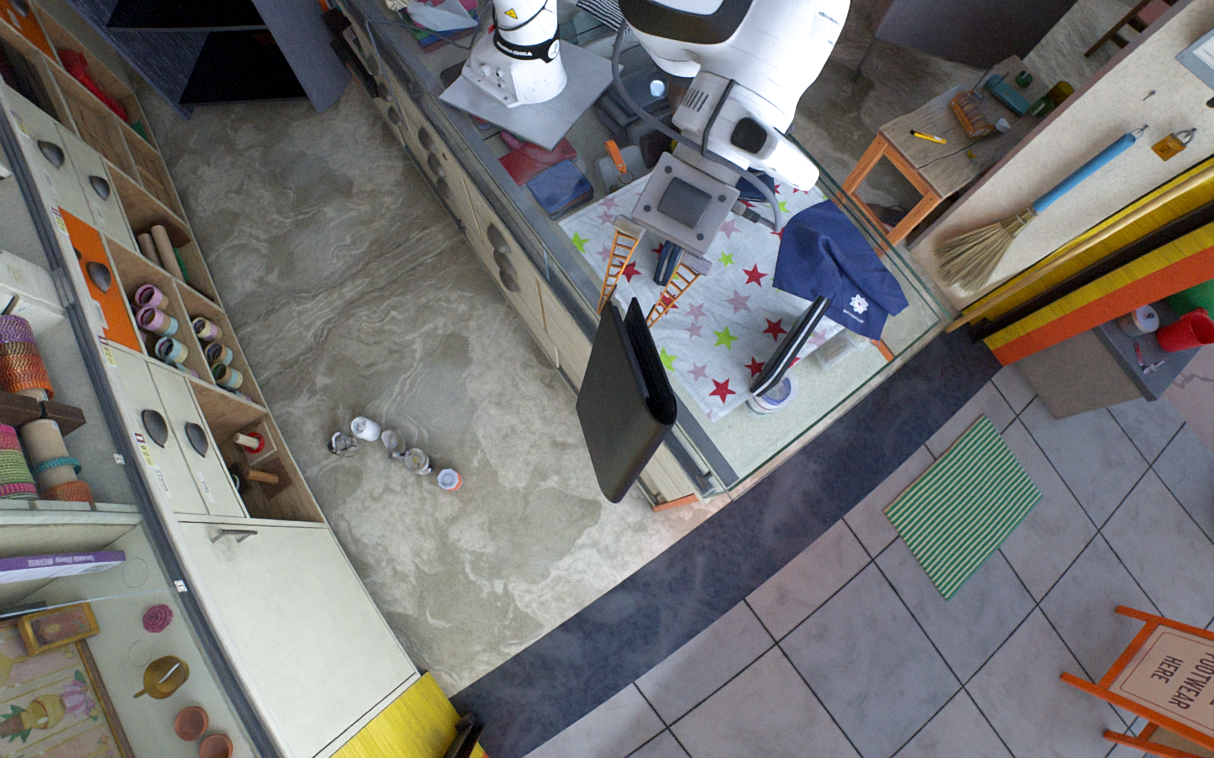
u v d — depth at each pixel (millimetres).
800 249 993
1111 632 1767
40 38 1485
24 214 971
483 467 1787
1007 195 1607
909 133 1704
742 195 989
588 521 1765
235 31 2146
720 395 909
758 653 1682
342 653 1194
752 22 370
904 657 1703
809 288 975
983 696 1677
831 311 966
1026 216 1547
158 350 1353
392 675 1353
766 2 363
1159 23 1037
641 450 479
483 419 1831
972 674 1697
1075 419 2004
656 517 1784
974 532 1837
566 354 1453
